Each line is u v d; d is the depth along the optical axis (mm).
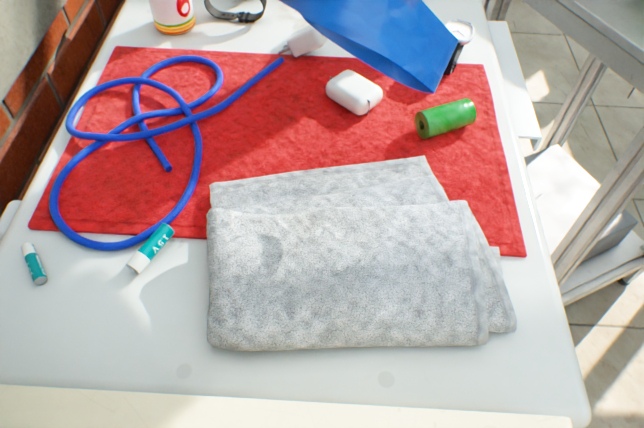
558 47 2123
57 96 814
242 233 429
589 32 780
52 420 318
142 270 450
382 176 515
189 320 426
